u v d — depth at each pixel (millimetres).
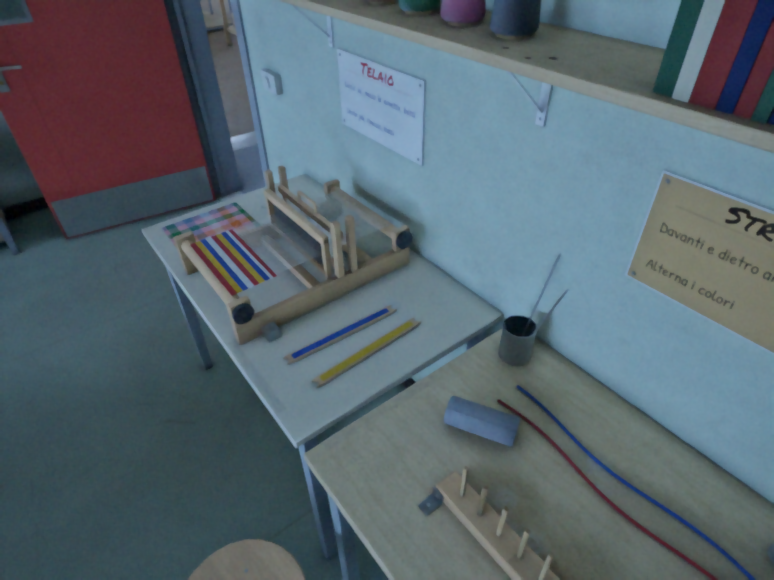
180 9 2836
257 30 2018
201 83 3113
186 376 2296
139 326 2557
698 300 978
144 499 1848
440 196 1502
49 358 2399
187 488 1878
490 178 1305
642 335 1122
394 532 999
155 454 1990
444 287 1579
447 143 1384
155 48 2837
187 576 1643
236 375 2295
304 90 1907
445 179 1452
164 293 2754
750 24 574
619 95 701
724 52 605
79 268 2945
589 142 1036
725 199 866
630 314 1125
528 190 1219
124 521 1787
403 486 1073
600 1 906
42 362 2380
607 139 1002
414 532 998
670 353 1083
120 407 2170
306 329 1446
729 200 862
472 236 1457
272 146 2368
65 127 2833
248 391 2223
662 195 952
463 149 1343
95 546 1722
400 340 1405
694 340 1025
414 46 1335
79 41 2651
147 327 2550
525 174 1206
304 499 1836
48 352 2429
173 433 2064
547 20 1003
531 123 1133
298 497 1842
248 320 1355
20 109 2687
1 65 2549
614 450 1129
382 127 1589
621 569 939
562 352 1350
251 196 2046
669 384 1117
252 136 4369
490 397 1248
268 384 1293
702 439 1105
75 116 2827
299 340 1413
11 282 2855
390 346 1388
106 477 1919
